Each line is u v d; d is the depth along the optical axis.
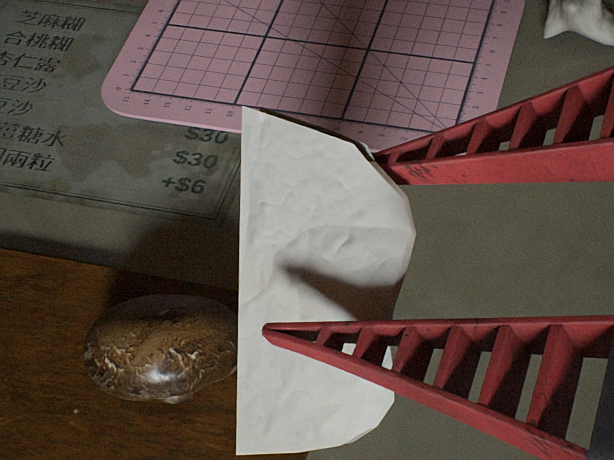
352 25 0.546
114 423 0.425
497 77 0.518
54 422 0.427
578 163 0.280
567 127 0.282
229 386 0.431
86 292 0.463
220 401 0.427
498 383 0.240
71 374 0.439
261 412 0.326
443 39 0.535
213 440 0.418
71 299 0.461
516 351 0.249
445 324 0.256
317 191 0.305
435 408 0.254
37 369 0.442
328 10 0.553
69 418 0.428
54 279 0.468
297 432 0.316
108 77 0.536
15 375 0.441
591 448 0.216
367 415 0.306
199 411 0.425
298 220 0.311
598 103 0.296
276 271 0.319
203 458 0.413
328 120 0.509
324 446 0.311
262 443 0.326
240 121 0.512
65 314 0.457
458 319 0.255
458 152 0.310
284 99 0.519
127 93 0.528
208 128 0.514
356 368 0.264
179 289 0.460
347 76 0.525
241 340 0.330
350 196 0.298
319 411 0.312
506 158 0.286
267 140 0.318
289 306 0.316
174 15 0.559
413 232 0.292
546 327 0.243
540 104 0.296
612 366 0.226
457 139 0.305
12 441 0.423
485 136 0.298
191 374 0.394
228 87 0.526
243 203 0.326
